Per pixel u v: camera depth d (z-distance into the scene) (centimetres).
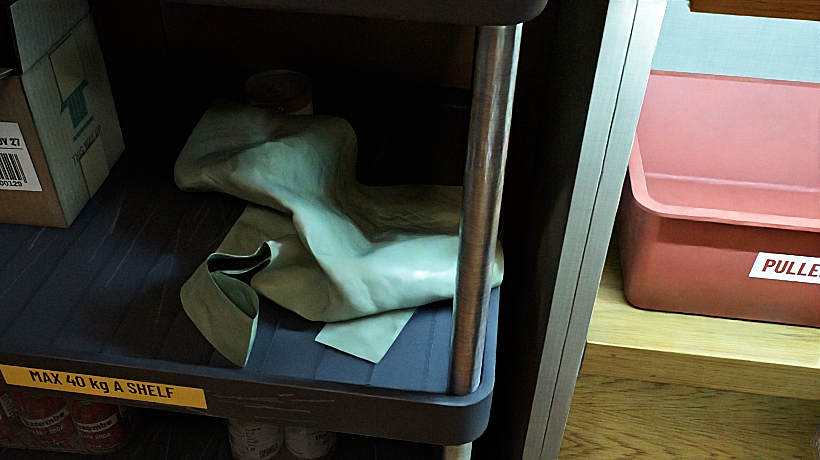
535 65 98.4
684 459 110.4
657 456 110.7
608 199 58.8
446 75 100.9
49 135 71.7
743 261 68.1
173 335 65.8
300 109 85.5
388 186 83.3
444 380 62.6
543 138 95.4
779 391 69.6
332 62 101.9
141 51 104.7
